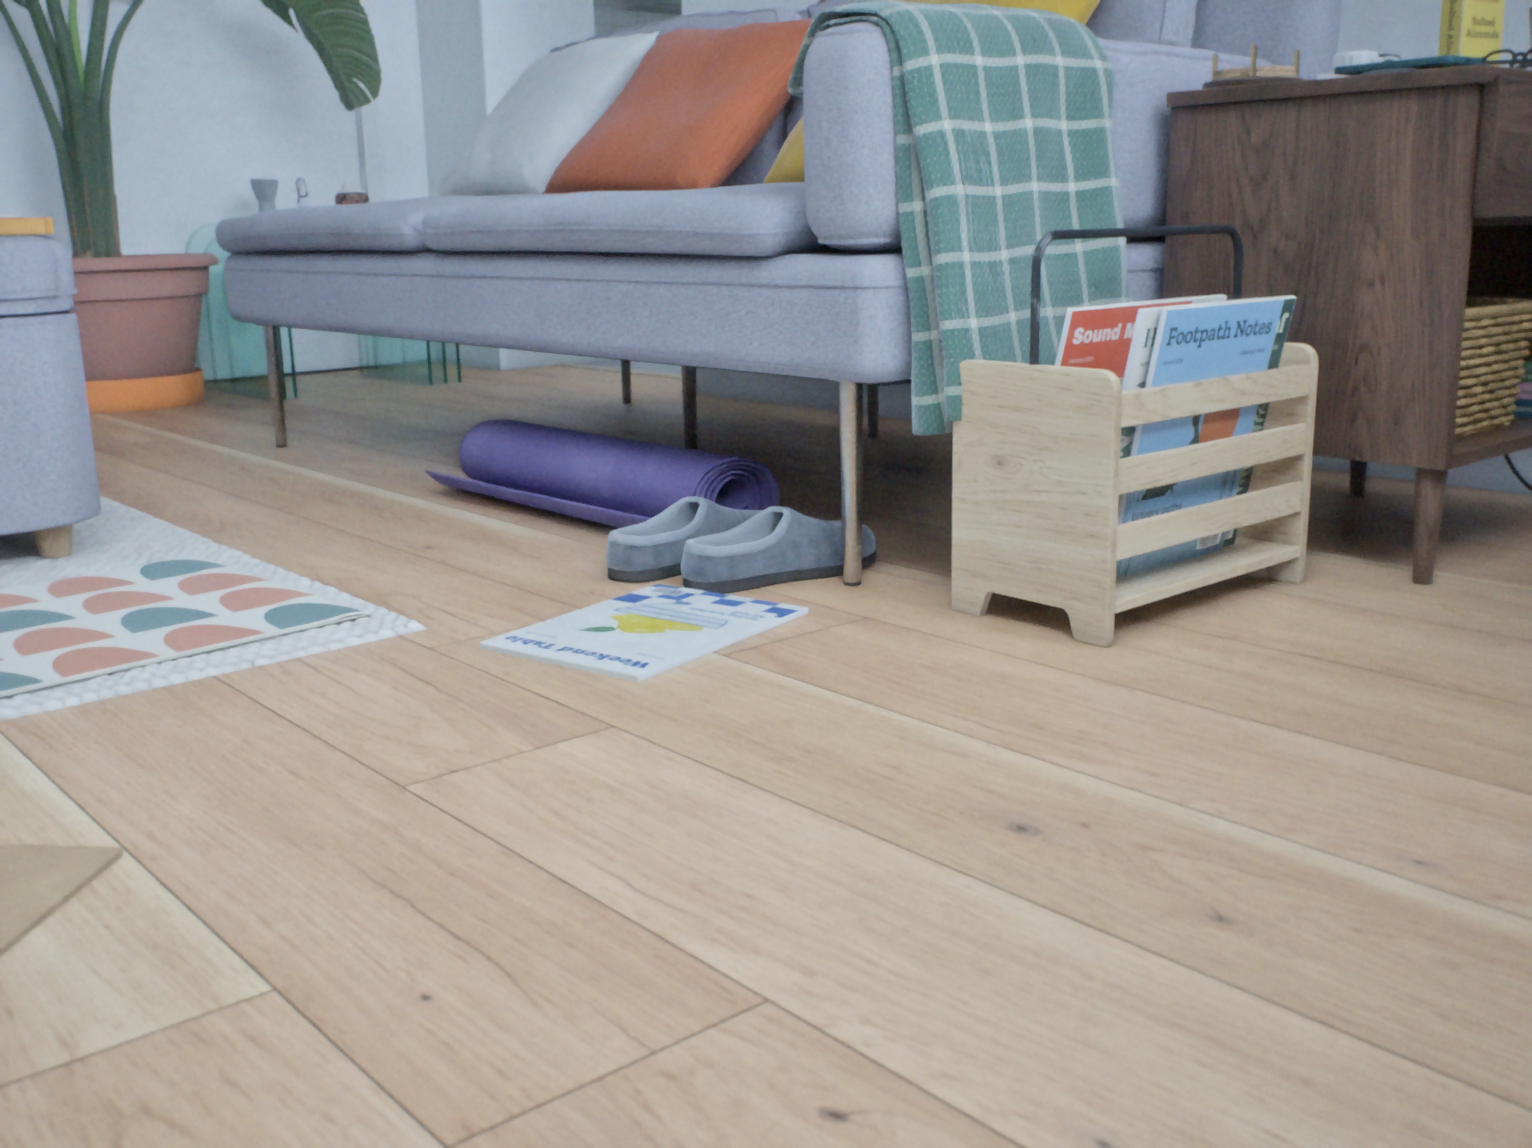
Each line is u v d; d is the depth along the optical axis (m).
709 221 1.681
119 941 0.889
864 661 1.417
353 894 0.946
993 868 0.964
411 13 4.351
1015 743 1.190
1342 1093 0.709
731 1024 0.784
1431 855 0.967
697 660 1.433
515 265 2.057
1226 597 1.620
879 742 1.199
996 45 1.570
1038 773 1.125
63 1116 0.713
